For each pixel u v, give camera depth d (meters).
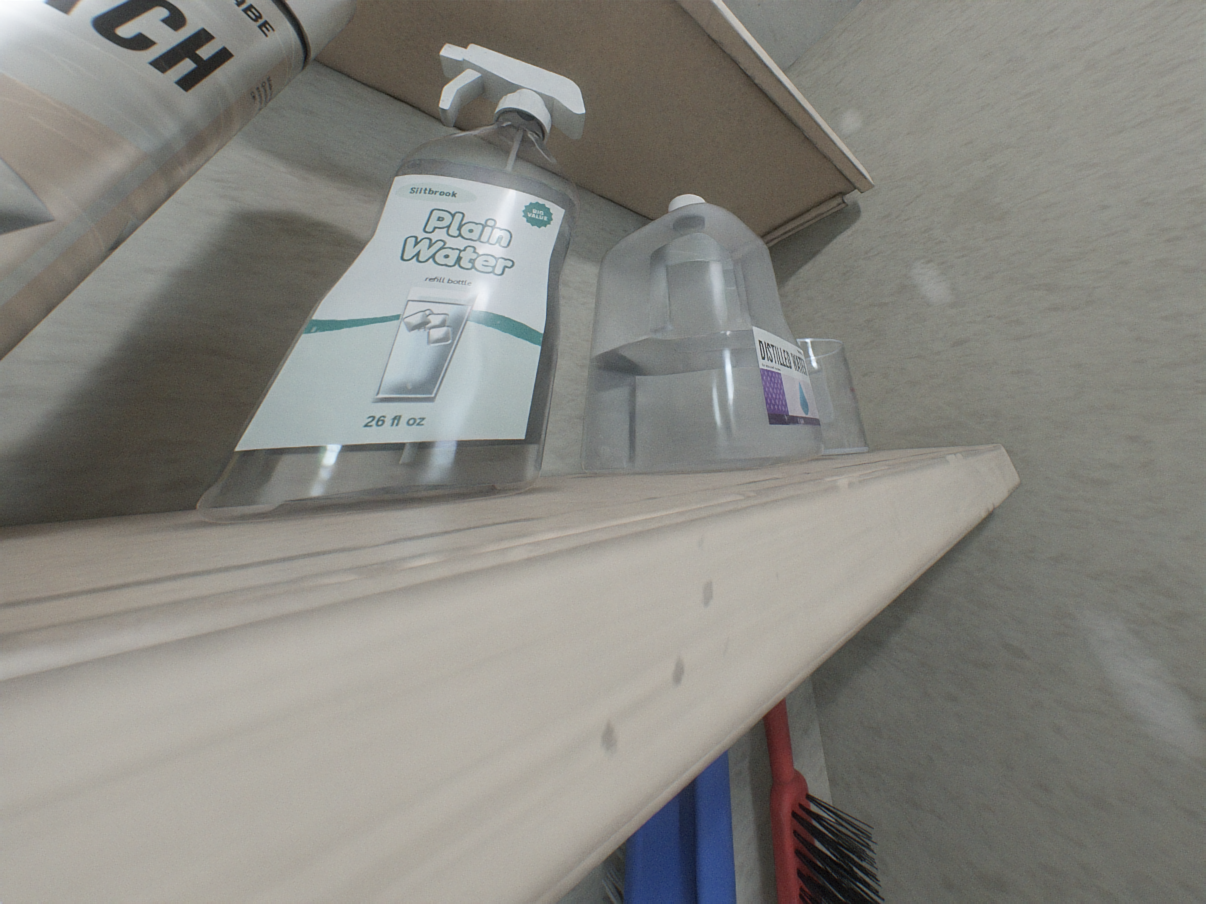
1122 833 0.211
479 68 0.221
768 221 0.515
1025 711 0.250
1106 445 0.262
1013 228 0.347
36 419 0.145
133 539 0.068
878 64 0.540
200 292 0.189
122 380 0.162
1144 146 0.298
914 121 0.464
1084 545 0.255
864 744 0.306
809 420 0.224
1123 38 0.332
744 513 0.067
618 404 0.214
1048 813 0.231
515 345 0.128
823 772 0.316
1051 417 0.287
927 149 0.438
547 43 0.278
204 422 0.173
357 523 0.069
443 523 0.060
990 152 0.384
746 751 0.279
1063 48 0.365
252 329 0.196
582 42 0.279
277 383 0.101
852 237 0.476
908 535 0.108
